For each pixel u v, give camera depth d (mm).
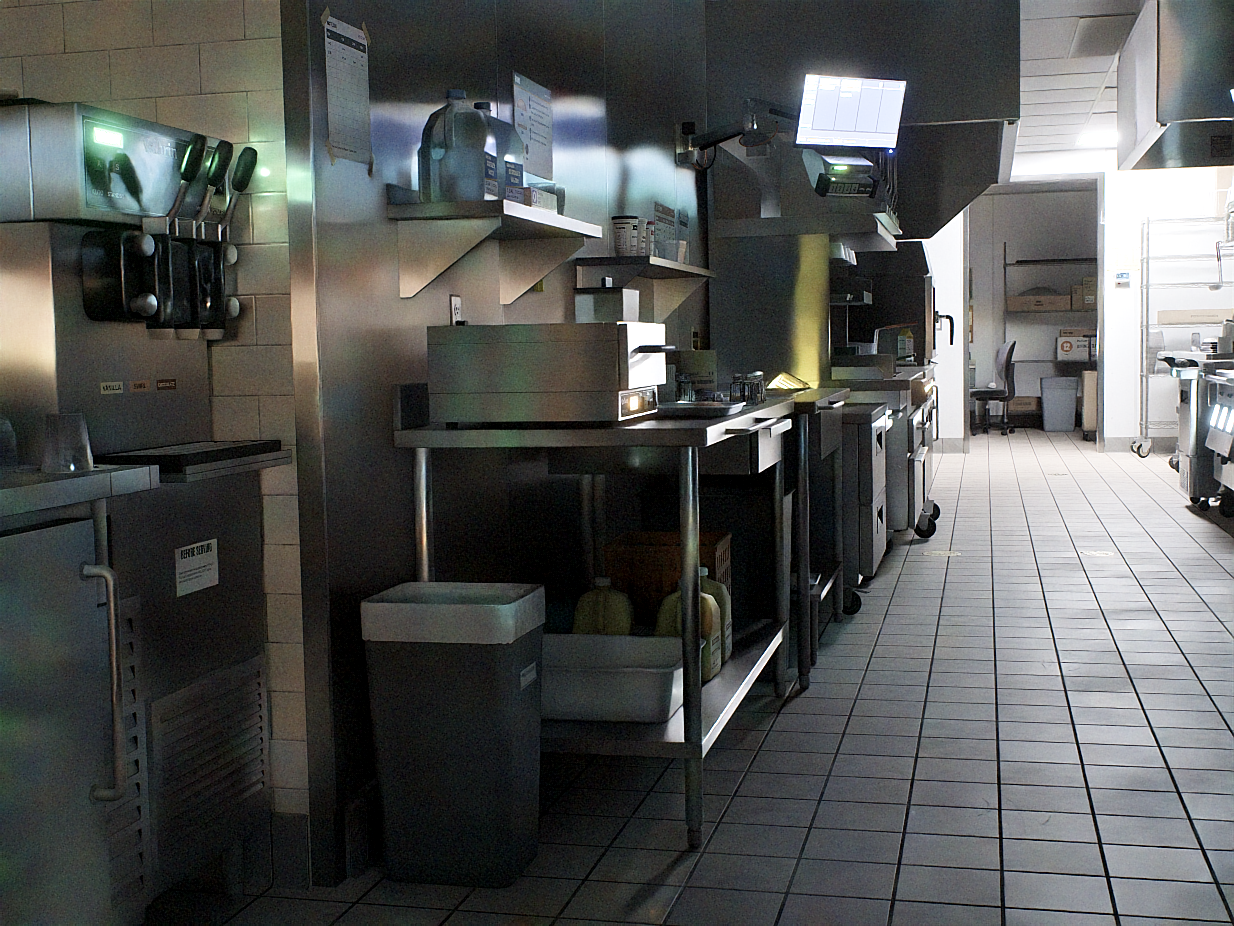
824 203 6868
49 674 2165
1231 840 3254
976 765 3862
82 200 2484
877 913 2884
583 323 3241
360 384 3208
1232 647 5233
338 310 3100
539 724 3217
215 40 3004
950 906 2912
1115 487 10719
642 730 3357
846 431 5873
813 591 5127
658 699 3395
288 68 2970
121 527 2448
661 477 6189
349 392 3152
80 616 2240
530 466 4406
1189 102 7019
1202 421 9131
